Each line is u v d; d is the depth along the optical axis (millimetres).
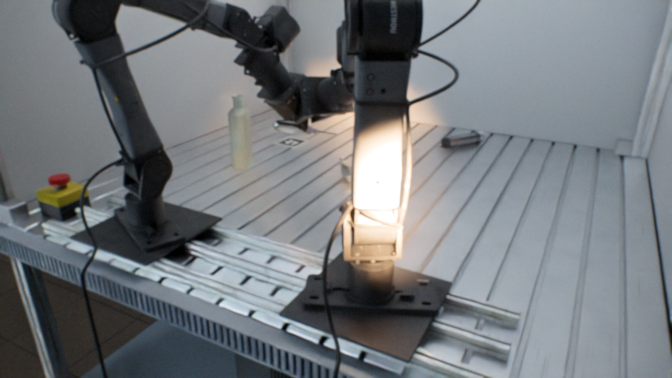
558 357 632
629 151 1340
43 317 1105
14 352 1670
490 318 693
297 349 648
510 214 1012
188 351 1350
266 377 1149
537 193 1110
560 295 755
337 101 896
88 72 1126
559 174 1217
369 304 669
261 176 1202
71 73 1090
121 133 812
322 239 913
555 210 1031
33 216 996
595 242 906
